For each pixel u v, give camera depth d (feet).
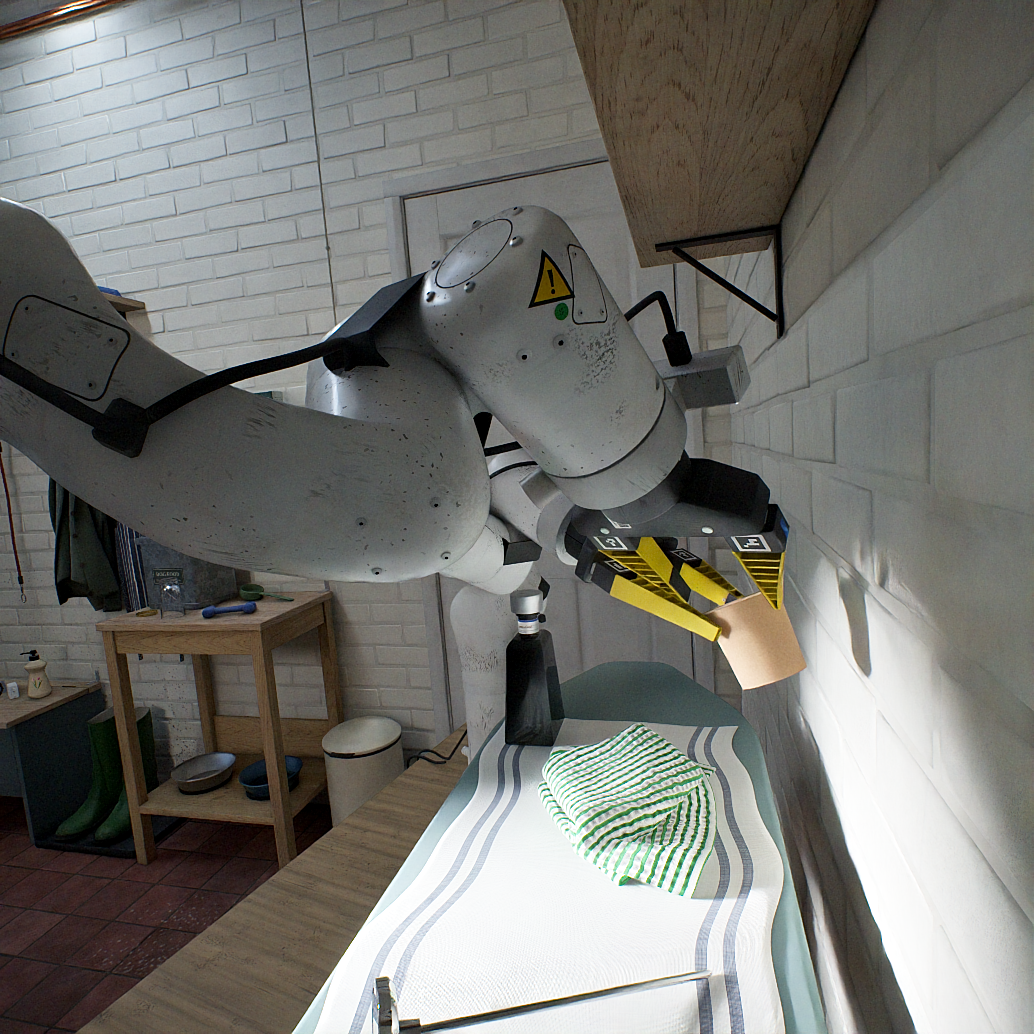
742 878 1.705
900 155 1.155
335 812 6.646
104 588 7.588
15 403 0.691
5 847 7.366
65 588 7.680
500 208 6.293
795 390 2.390
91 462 0.682
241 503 0.701
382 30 6.353
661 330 6.063
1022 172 0.751
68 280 0.679
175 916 6.002
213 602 6.966
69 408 0.599
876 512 1.402
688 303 5.923
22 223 0.710
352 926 2.325
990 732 0.904
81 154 7.407
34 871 6.875
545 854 1.871
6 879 6.766
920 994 1.278
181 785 6.886
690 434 6.073
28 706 7.582
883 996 1.560
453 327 0.825
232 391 0.666
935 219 1.012
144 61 7.055
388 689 7.306
